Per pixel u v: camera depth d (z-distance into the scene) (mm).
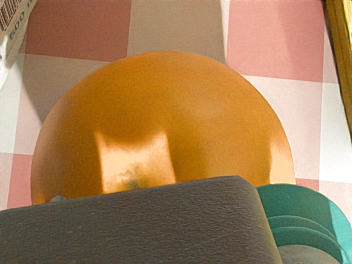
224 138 178
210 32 252
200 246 73
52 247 77
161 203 83
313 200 157
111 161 177
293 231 145
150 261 71
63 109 190
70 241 78
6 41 214
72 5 249
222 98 184
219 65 198
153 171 176
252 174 180
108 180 178
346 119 251
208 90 184
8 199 235
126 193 87
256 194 85
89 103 184
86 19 249
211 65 195
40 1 248
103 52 247
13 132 239
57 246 77
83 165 179
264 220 78
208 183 86
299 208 156
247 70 251
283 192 156
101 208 84
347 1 242
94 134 179
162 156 175
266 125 190
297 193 156
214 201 81
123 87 183
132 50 248
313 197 157
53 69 244
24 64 244
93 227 80
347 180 247
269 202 156
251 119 186
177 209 81
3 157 238
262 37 253
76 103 187
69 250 76
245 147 181
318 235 146
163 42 250
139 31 250
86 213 83
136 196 86
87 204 86
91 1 250
